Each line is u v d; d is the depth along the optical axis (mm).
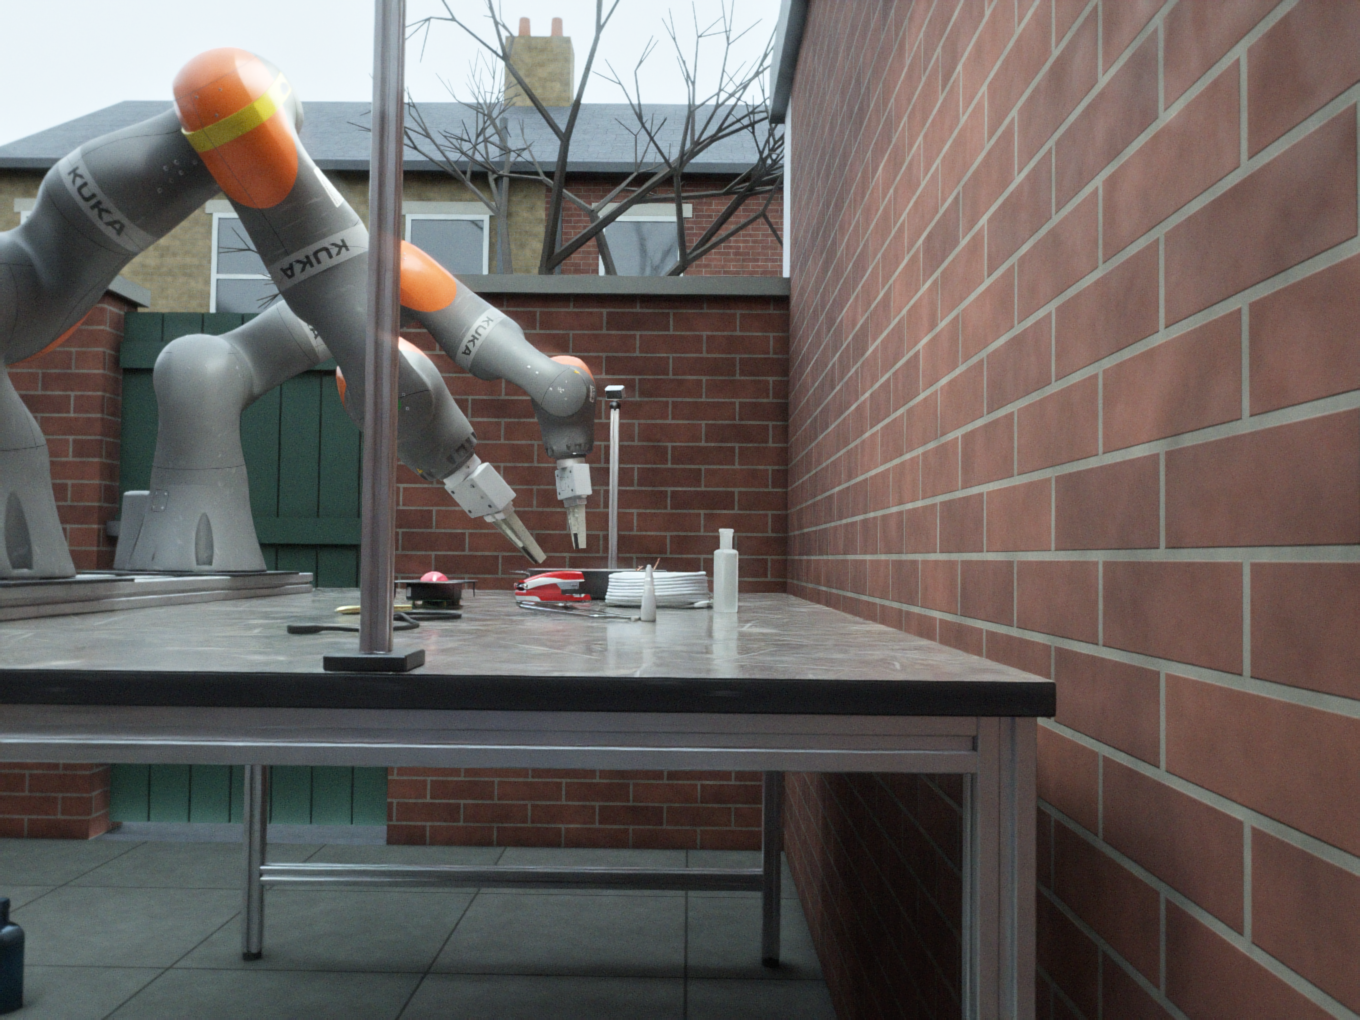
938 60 1450
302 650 937
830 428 2537
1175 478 725
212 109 1253
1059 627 949
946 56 1404
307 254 1350
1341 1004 533
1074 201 924
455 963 2582
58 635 1065
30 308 1373
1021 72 1079
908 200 1643
